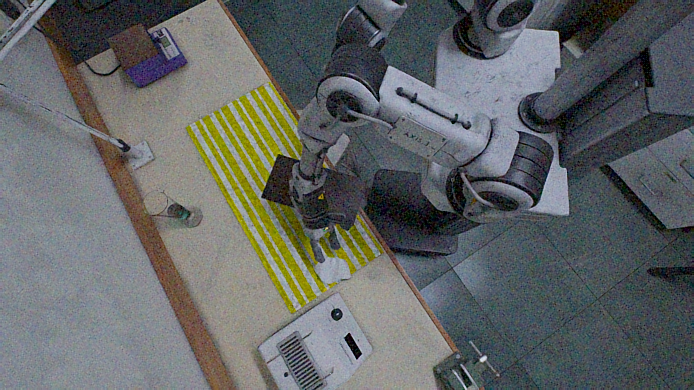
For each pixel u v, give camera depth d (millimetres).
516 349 1581
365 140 1881
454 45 653
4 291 418
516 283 1662
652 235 1718
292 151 915
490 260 1694
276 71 2011
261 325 799
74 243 583
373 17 455
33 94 735
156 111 958
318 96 407
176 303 748
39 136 667
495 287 1658
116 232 721
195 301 816
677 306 1623
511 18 550
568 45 1687
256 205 875
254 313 806
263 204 875
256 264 838
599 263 1683
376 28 463
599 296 1640
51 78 853
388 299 811
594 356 1568
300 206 704
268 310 808
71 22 1047
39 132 675
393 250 1618
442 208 622
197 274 833
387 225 1499
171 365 633
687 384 1532
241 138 927
